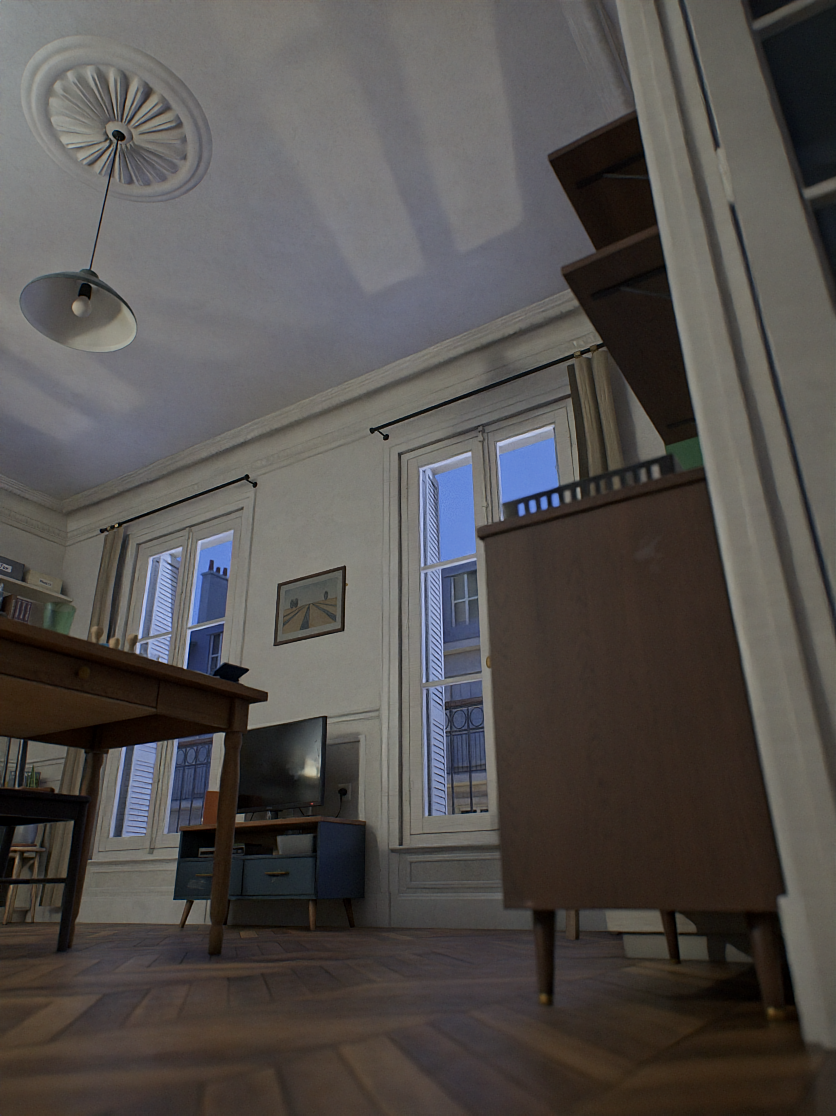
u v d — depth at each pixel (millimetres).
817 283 1066
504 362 4240
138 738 2574
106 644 2331
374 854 3678
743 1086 664
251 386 4586
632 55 1487
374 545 4363
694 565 1207
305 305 3956
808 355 1036
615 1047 831
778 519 1026
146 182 3241
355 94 2910
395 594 4149
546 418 4055
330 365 4411
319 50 2756
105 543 5678
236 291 3858
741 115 1234
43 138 3052
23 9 2618
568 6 2611
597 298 1642
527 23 2679
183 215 3421
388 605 4138
